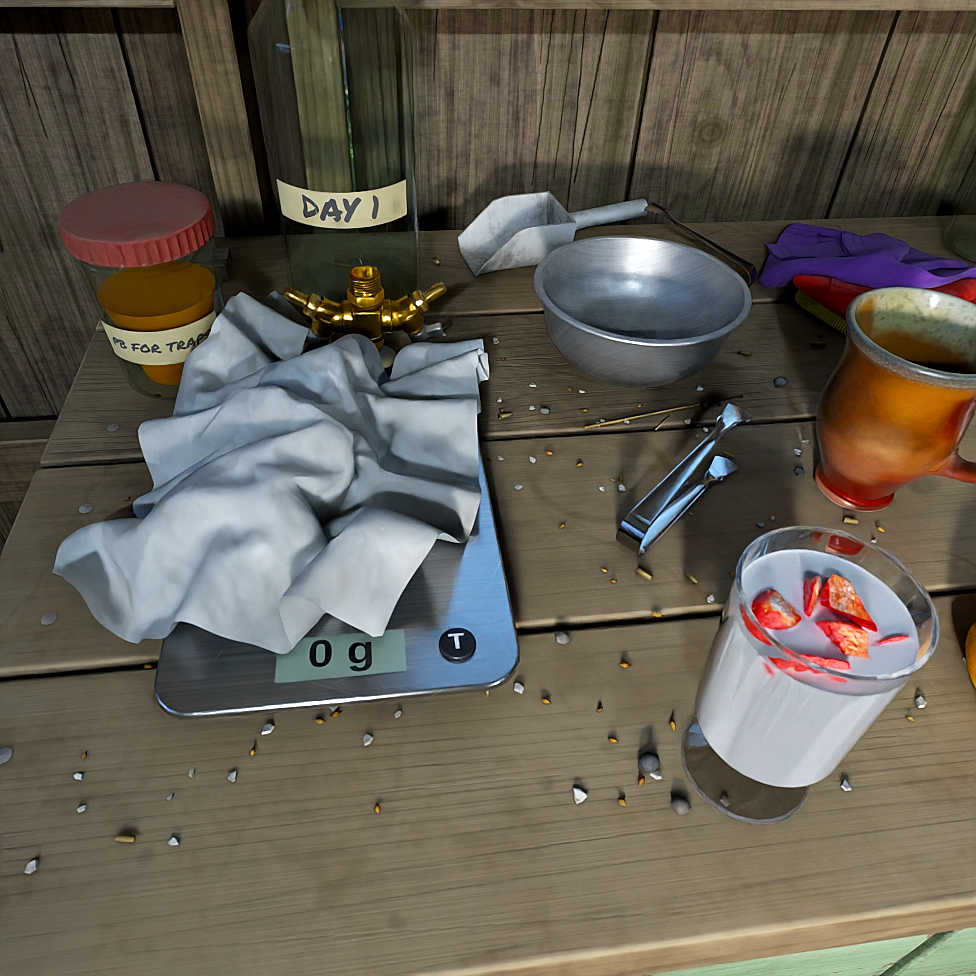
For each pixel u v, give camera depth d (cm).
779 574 29.2
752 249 72.3
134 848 31.7
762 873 31.7
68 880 30.7
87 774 33.9
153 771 34.1
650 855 32.1
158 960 28.8
